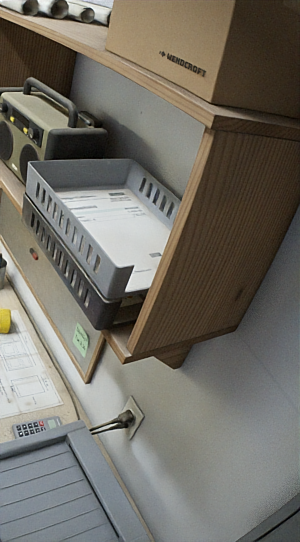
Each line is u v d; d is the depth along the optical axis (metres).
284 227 0.612
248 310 0.737
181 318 0.664
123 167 0.915
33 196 0.841
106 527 0.942
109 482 1.002
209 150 0.458
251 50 0.417
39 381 1.477
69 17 0.888
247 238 0.593
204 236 0.553
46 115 0.922
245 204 0.541
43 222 0.815
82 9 0.815
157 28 0.491
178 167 0.848
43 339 1.617
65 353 1.481
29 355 1.555
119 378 1.191
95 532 0.931
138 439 1.136
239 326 0.763
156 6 0.478
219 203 0.521
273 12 0.386
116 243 0.771
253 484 0.747
